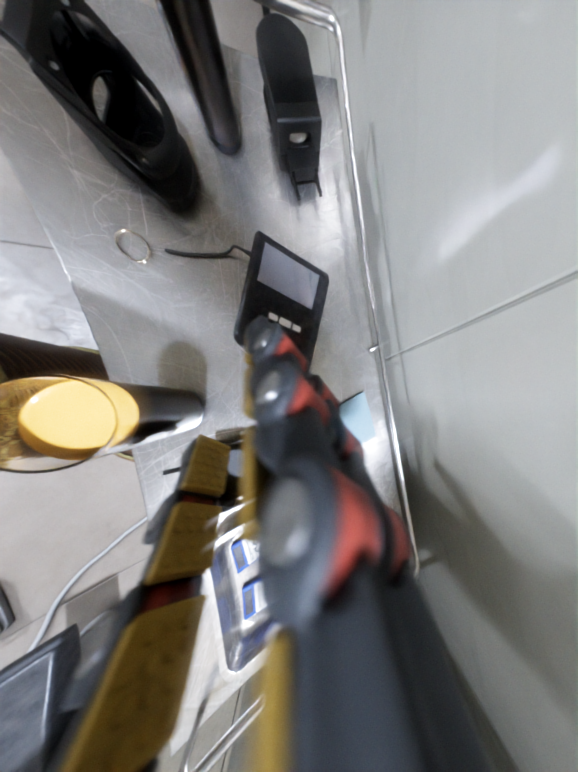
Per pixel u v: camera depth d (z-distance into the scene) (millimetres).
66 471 916
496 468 258
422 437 390
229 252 307
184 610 64
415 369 371
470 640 390
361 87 404
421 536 473
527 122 192
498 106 209
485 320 235
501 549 280
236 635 309
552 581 237
